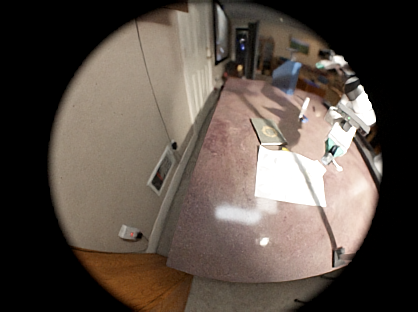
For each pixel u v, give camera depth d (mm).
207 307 507
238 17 2332
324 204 308
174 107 894
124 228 475
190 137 1365
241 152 463
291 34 2383
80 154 268
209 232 297
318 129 566
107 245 369
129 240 534
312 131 550
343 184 341
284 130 547
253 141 499
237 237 285
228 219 317
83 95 221
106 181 404
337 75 2589
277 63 3407
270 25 2371
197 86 1277
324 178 369
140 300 154
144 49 400
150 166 732
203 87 1509
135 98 487
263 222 304
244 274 223
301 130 551
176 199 1082
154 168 779
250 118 610
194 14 631
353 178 349
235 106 697
